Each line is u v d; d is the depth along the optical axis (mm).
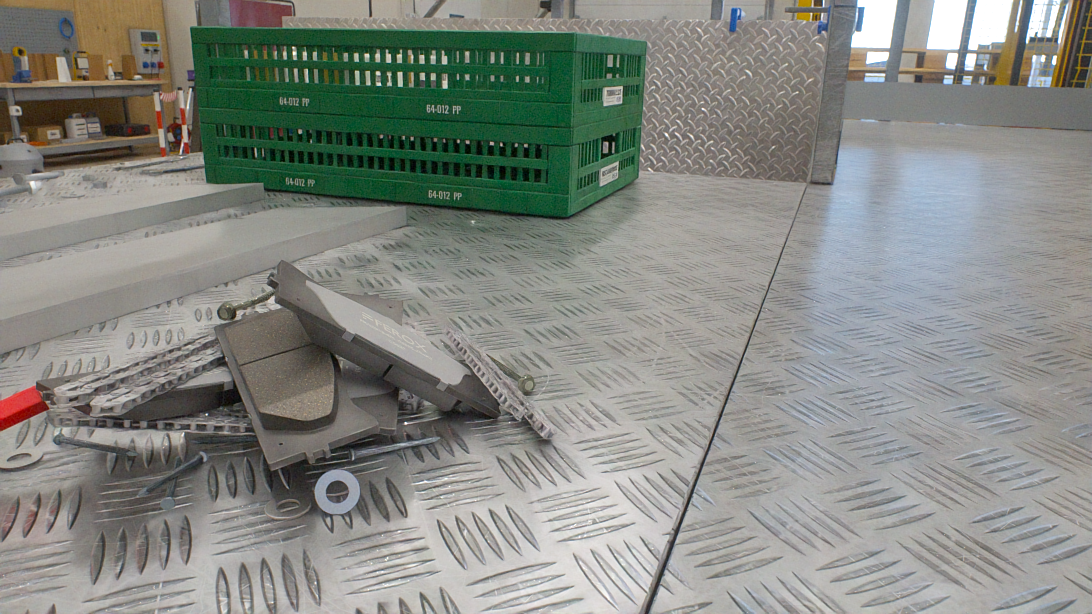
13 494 370
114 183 1220
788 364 555
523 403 453
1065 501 387
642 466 410
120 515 355
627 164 1308
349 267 776
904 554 342
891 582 323
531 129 1010
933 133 2562
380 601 304
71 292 607
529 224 999
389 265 788
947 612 306
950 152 1993
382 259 810
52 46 8671
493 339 589
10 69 7755
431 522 356
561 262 817
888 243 944
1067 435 458
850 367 552
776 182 1409
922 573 329
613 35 2739
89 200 1050
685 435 445
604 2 12034
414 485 386
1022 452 436
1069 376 546
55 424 390
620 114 1210
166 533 343
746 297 711
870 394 508
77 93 8313
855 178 1486
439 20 2953
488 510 367
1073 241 983
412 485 386
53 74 8520
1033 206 1229
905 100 3032
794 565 332
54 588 306
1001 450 437
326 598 305
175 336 578
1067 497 391
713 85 2667
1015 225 1075
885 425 464
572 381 516
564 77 975
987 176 1562
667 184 1353
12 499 365
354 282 726
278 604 301
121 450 405
